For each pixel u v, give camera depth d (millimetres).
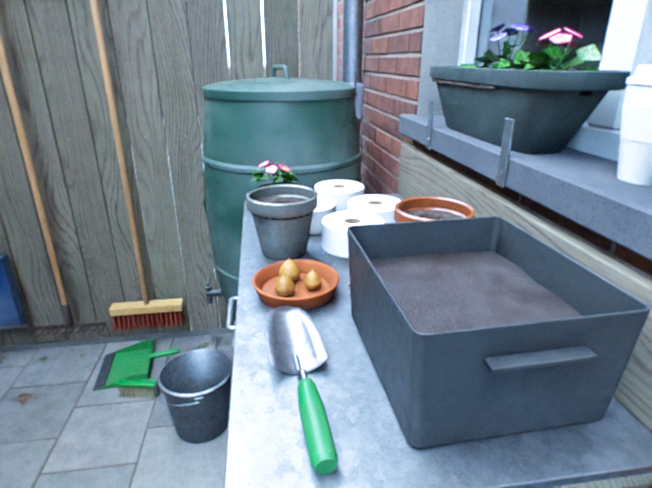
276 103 1263
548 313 534
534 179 658
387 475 436
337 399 534
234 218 1397
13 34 1577
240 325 682
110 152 1772
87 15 1588
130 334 2087
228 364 1604
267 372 580
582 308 531
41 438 1569
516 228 656
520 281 611
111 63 1656
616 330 440
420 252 693
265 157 1303
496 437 480
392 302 460
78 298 1980
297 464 448
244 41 1694
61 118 1701
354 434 484
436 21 1172
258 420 503
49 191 1793
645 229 471
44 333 2021
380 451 463
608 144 708
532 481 431
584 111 671
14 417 1661
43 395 1770
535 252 614
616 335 444
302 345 621
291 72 1760
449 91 960
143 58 1666
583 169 636
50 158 1748
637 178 556
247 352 619
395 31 1399
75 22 1591
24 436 1578
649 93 516
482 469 443
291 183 1117
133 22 1618
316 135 1315
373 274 525
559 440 477
